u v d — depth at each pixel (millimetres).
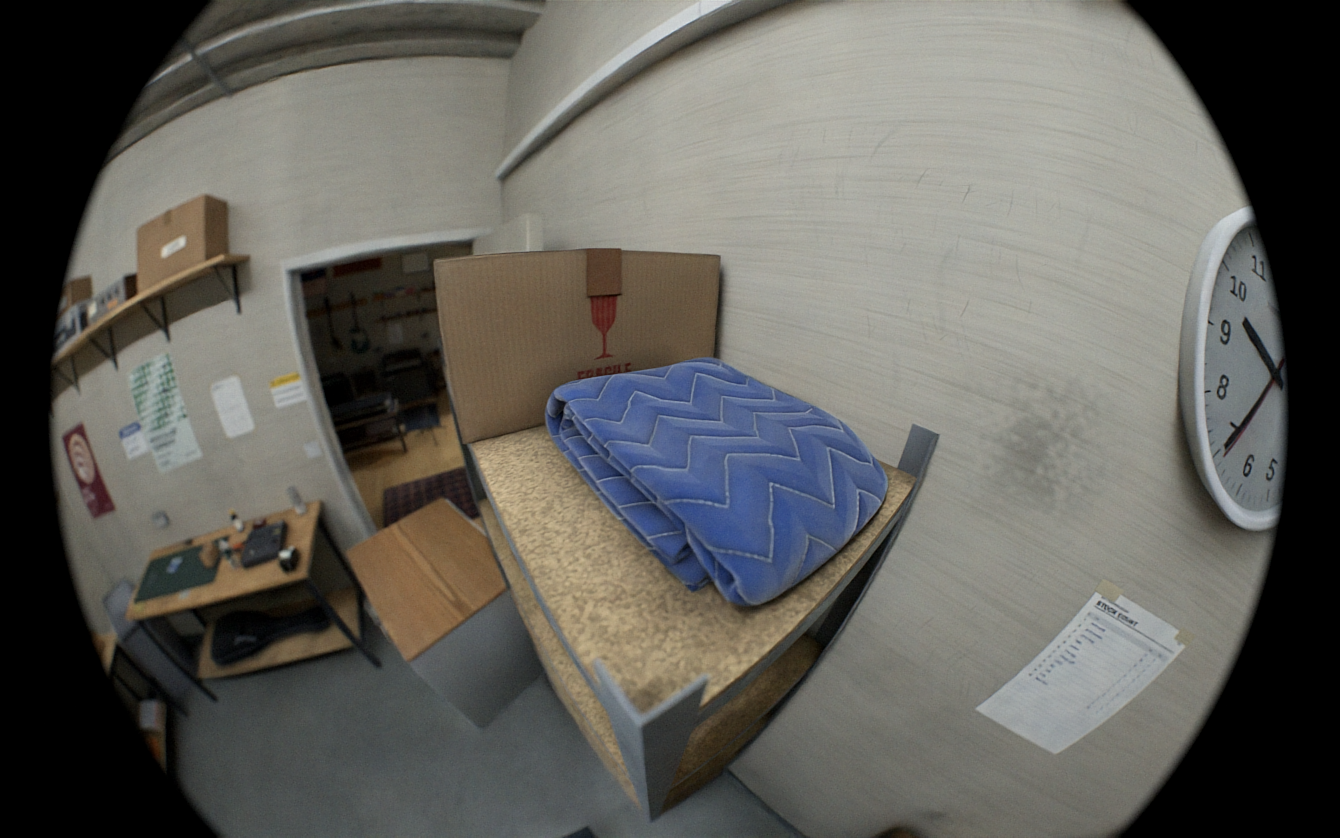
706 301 530
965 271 276
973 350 291
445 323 327
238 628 805
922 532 377
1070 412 211
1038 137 152
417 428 3890
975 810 231
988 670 290
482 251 1334
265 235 800
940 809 300
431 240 1370
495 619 1175
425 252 4284
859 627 478
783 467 252
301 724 737
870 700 468
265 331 956
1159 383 116
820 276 421
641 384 357
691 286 503
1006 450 278
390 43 677
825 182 370
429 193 1273
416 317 4575
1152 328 115
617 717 133
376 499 2600
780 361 510
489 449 384
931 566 370
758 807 904
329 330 3710
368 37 583
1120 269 132
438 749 988
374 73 785
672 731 131
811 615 218
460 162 1296
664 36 412
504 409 405
